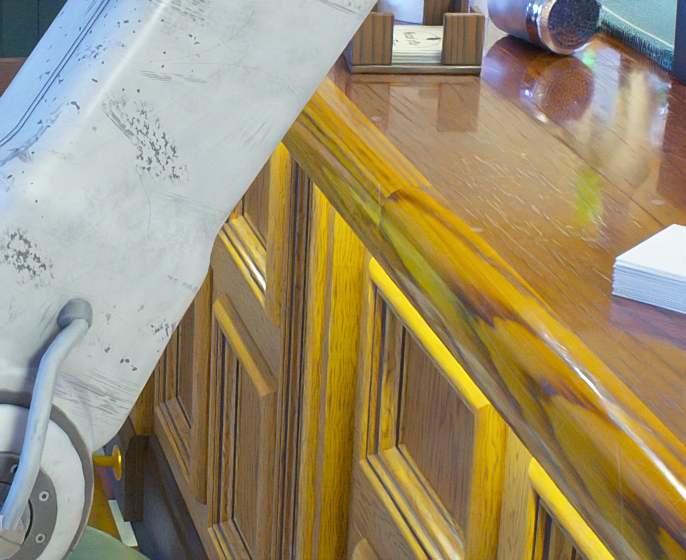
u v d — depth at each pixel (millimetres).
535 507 1426
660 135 1595
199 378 2627
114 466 3103
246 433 2474
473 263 1322
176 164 600
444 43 1748
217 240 2540
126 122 588
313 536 2004
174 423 2847
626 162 1528
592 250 1347
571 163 1524
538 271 1309
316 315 1928
